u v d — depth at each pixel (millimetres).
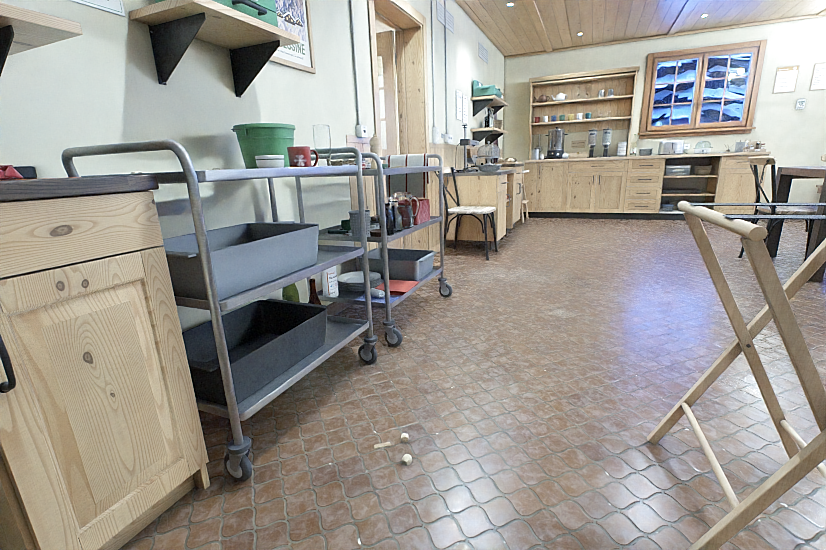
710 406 1481
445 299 2762
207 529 1050
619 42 5796
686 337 2048
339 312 2591
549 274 3266
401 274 2490
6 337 728
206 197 1637
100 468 894
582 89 6154
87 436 865
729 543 959
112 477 919
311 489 1172
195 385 1266
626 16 4808
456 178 4166
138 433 967
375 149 1899
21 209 735
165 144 937
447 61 4089
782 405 1469
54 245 785
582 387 1638
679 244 4175
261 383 1331
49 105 1142
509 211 4884
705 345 1954
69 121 1189
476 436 1370
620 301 2595
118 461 929
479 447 1317
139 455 973
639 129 6009
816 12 4878
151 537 1034
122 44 1305
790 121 5318
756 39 5240
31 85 1102
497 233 4148
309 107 2182
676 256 3687
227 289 1175
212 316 1054
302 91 2121
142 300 959
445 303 2683
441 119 4054
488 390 1646
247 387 1273
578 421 1427
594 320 2308
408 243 4022
